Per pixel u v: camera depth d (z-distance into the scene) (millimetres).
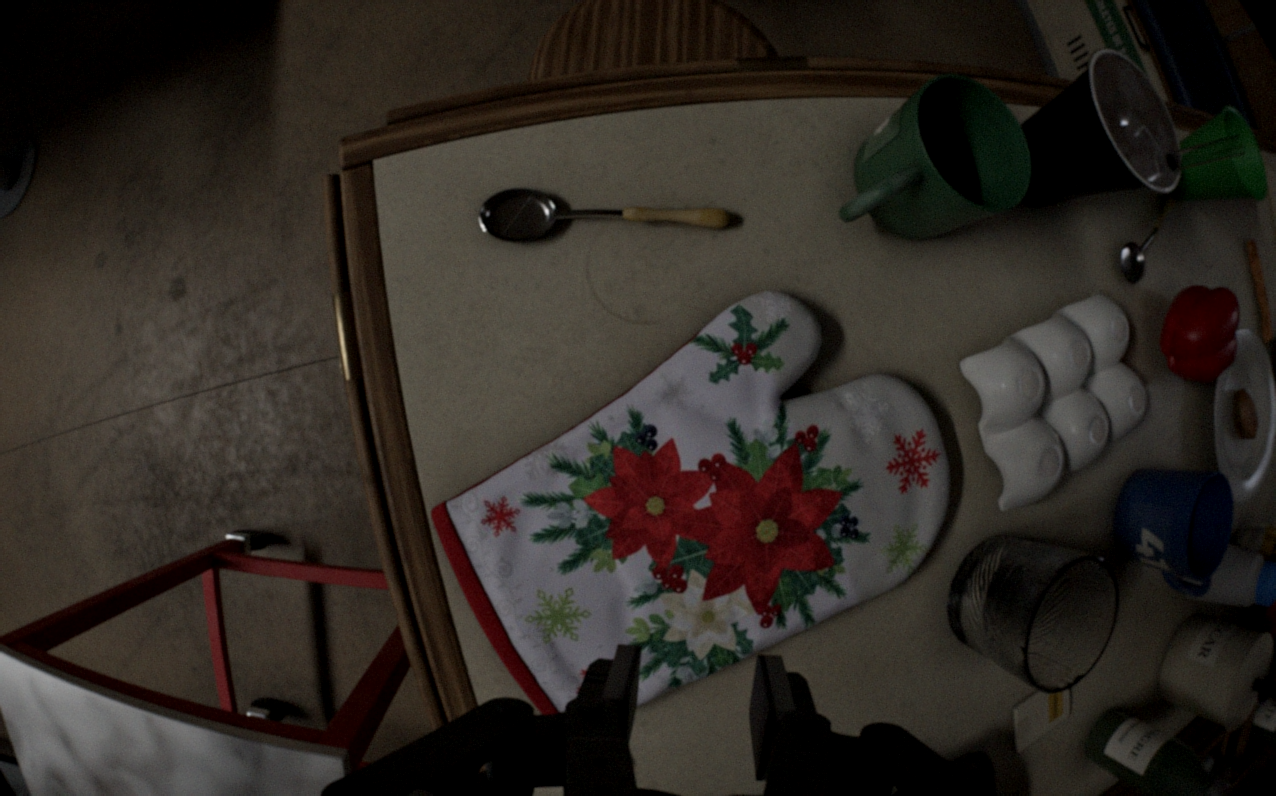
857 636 373
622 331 355
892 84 376
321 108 1039
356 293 338
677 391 340
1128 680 409
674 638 335
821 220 369
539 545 329
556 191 351
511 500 332
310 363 1044
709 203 361
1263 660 316
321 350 1047
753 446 339
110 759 337
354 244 338
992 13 1213
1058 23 1094
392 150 340
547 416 351
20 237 936
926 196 306
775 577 341
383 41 1051
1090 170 298
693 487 334
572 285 352
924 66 386
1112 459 400
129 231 987
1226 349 344
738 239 363
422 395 343
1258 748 382
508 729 127
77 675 353
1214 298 346
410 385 342
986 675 387
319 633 1046
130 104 975
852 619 373
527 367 349
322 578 856
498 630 323
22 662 326
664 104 358
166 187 998
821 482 342
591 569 329
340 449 1052
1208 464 420
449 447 345
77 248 967
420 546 343
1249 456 422
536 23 1086
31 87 917
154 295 1000
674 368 341
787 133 366
